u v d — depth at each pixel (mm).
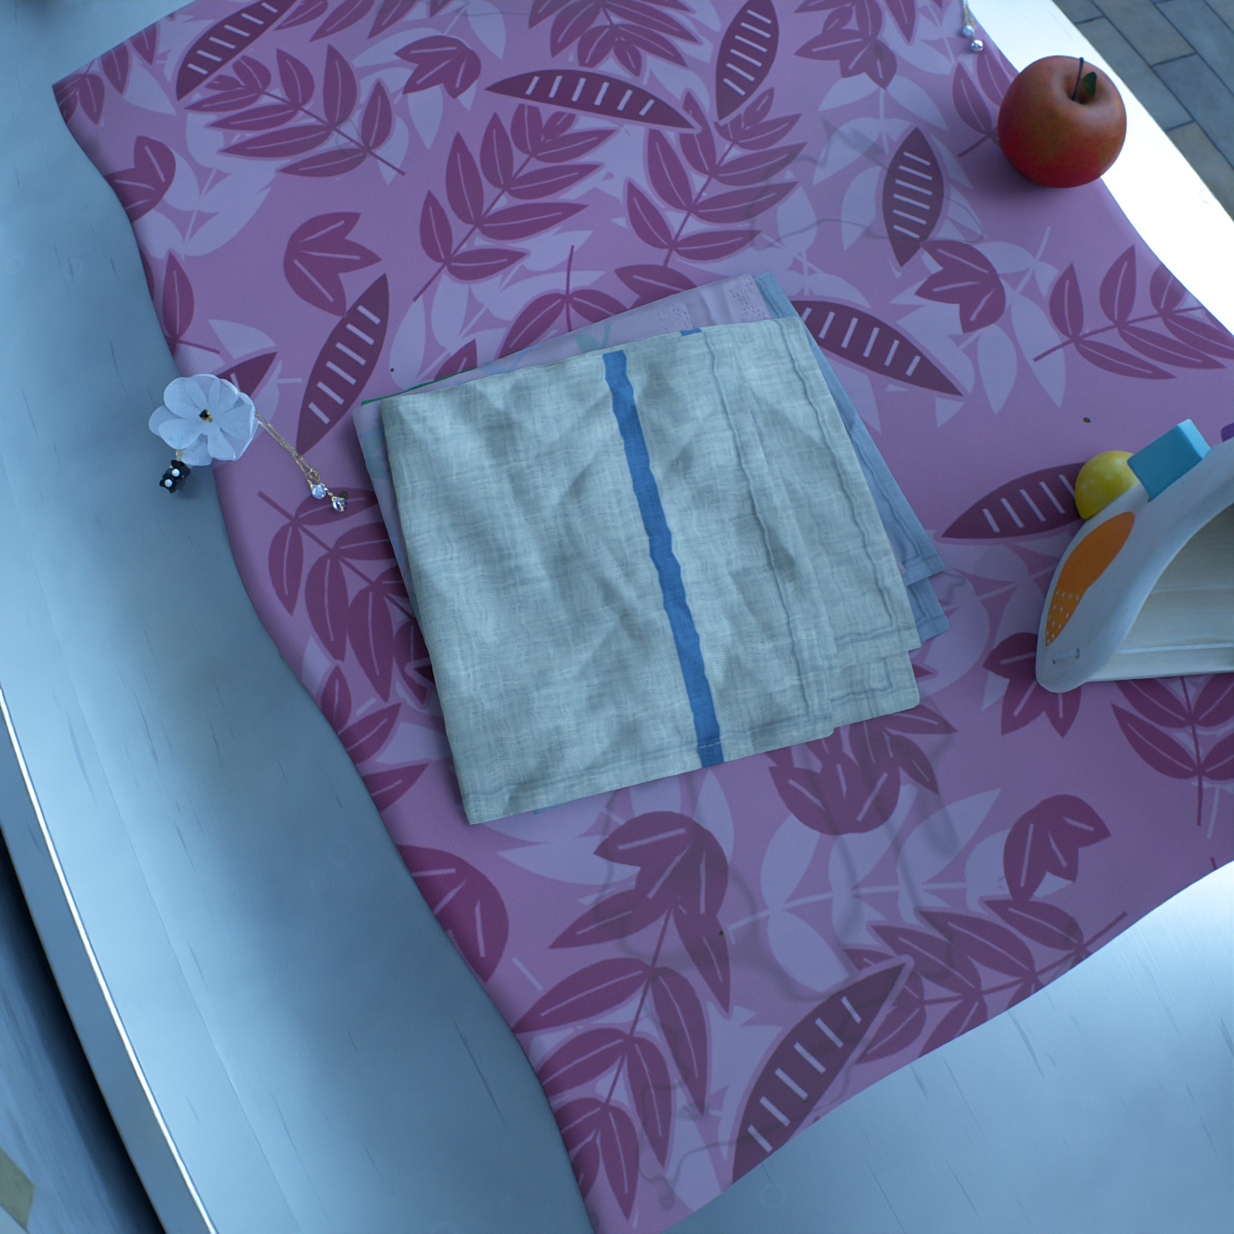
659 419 427
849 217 472
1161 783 407
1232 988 387
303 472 439
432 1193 370
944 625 422
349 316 459
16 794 337
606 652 403
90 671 419
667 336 438
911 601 424
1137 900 395
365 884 399
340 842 403
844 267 465
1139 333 458
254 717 415
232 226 471
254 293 462
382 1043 384
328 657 420
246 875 399
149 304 463
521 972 389
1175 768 408
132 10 513
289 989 389
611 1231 365
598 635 405
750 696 405
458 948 392
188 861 400
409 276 464
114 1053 316
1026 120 437
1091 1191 368
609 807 406
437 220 472
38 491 440
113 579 429
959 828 403
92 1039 317
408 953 392
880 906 396
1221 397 450
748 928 394
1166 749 410
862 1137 375
